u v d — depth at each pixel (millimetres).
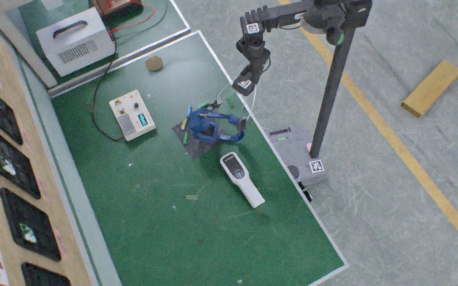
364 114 2472
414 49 2642
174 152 1620
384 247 2142
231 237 1465
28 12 1984
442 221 2177
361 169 2328
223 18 2855
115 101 1682
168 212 1520
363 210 2230
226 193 1535
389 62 2613
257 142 1614
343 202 2256
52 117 1653
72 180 1475
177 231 1488
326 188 2296
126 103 1688
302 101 2538
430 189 2253
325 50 2685
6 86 1183
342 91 2548
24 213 857
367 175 2311
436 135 2384
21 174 949
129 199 1551
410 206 2222
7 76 1243
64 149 1587
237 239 1461
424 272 2078
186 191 1549
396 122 2435
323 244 1433
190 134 1647
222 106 1693
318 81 2590
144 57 1825
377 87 2543
